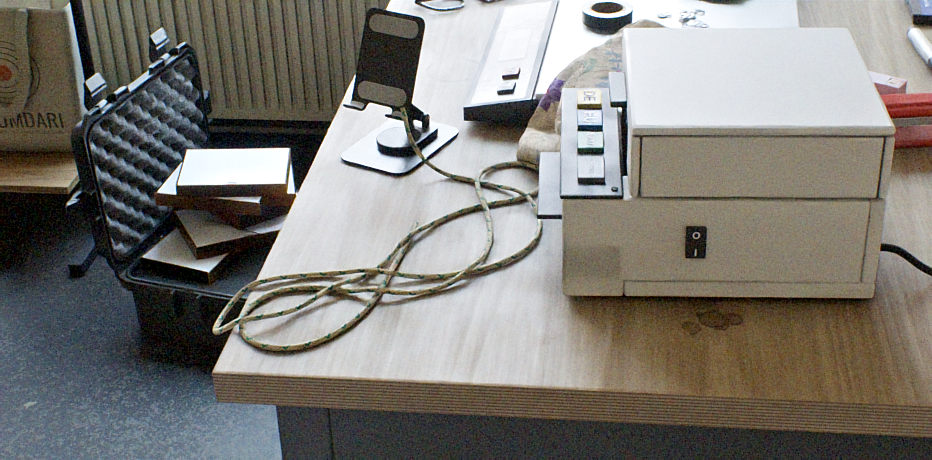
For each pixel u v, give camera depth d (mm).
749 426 970
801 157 996
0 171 2846
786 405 957
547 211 1088
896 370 981
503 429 1034
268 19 3079
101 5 3108
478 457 1051
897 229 1158
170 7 3091
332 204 1221
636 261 1049
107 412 2396
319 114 3186
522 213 1198
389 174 1269
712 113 1009
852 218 1019
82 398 2434
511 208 1206
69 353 2559
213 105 3208
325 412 1045
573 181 1043
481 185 1245
